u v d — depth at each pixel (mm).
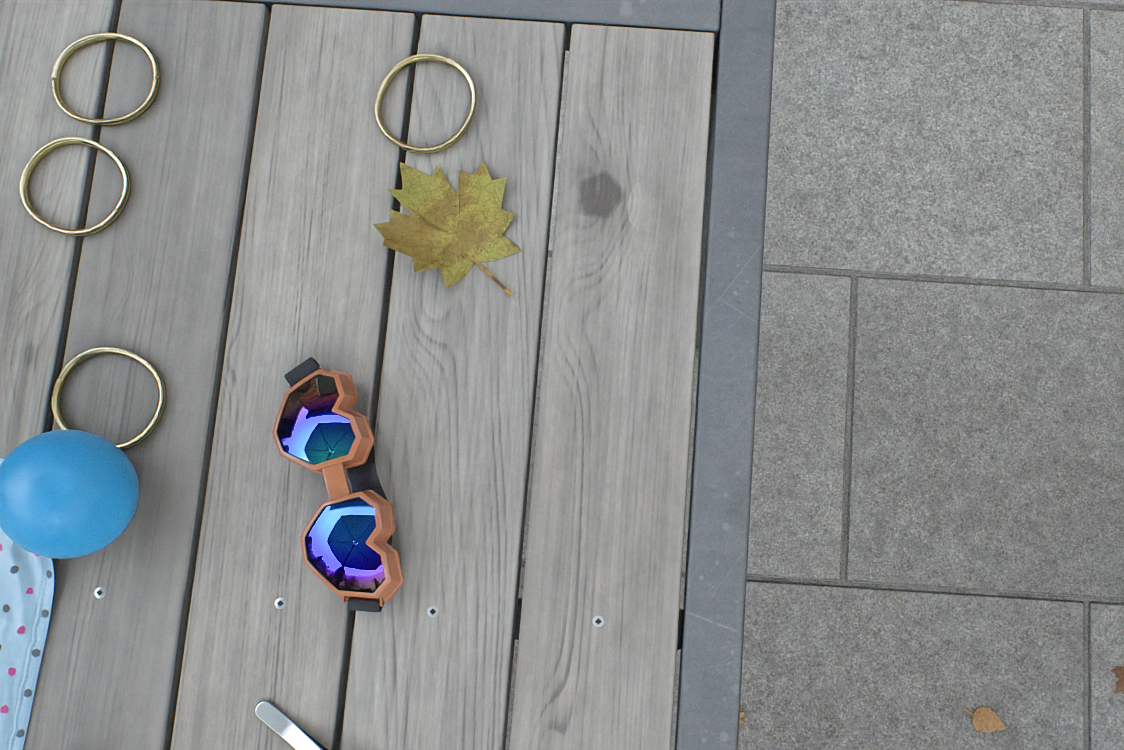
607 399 640
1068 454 1388
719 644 616
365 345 644
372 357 643
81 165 661
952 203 1444
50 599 614
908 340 1411
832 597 1354
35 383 638
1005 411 1397
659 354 645
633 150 667
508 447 635
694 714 610
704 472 633
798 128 1460
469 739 606
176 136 665
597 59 677
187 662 612
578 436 636
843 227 1437
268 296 648
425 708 609
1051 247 1435
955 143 1459
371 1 682
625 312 649
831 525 1369
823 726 1327
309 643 614
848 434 1393
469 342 645
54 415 630
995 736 1327
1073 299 1423
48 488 560
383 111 669
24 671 608
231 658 612
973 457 1386
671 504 630
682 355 645
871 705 1332
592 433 636
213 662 612
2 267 650
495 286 651
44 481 560
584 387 641
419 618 617
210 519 625
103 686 609
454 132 668
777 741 1324
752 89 674
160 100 669
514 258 654
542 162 665
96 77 671
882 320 1416
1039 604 1355
